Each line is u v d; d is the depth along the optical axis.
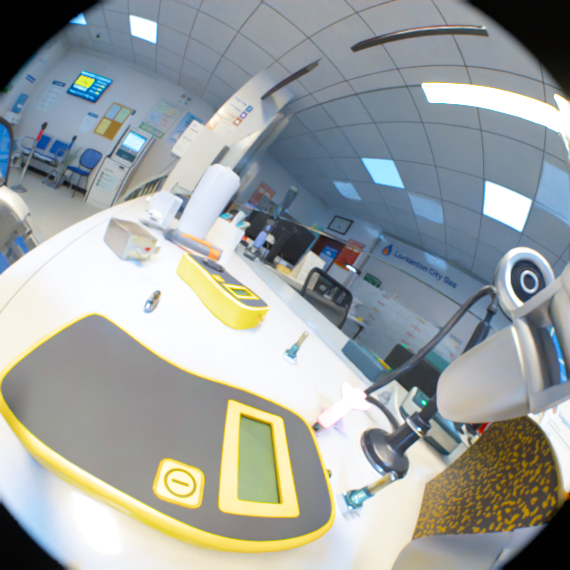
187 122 2.566
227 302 0.187
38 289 0.057
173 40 0.737
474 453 0.072
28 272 0.054
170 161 2.869
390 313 3.341
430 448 0.165
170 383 0.062
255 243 0.767
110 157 1.947
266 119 1.743
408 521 0.055
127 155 2.141
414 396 0.226
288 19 0.483
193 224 0.435
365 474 0.095
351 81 1.072
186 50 0.992
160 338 0.115
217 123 1.536
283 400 0.137
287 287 0.683
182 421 0.051
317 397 0.167
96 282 0.107
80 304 0.081
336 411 0.121
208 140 1.611
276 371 0.170
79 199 1.864
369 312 3.647
